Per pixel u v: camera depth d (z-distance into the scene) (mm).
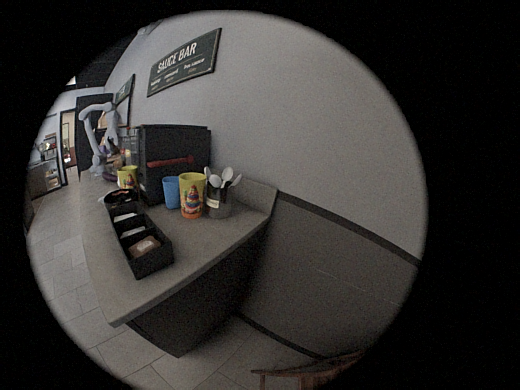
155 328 273
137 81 926
